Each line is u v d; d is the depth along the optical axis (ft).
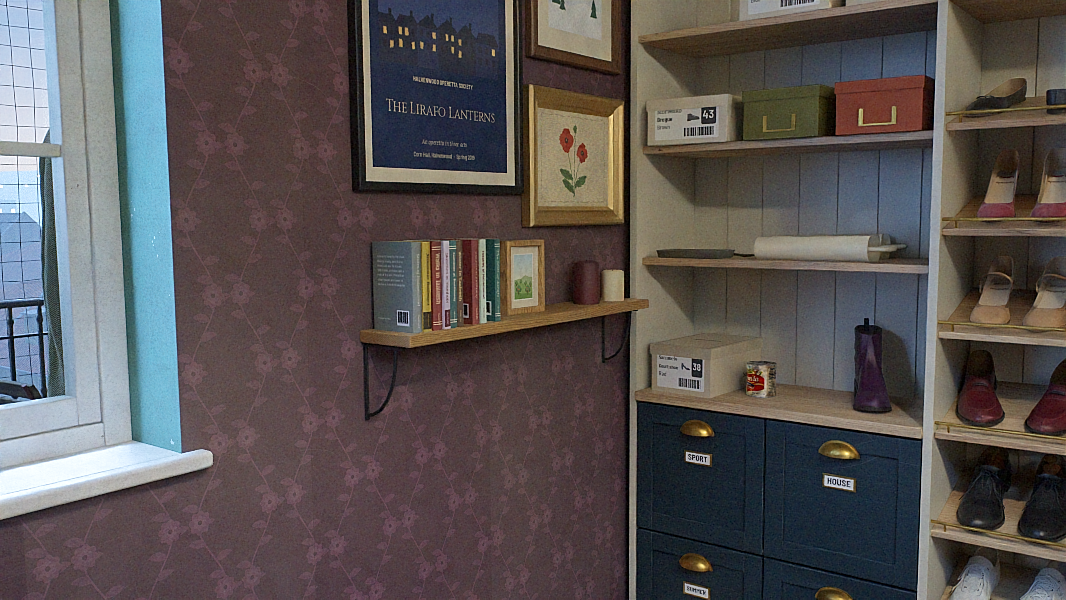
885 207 8.167
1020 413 7.109
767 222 8.847
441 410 6.760
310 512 5.840
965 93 7.244
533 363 7.618
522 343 7.486
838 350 8.531
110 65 5.181
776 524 7.851
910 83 6.938
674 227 9.006
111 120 5.202
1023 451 7.655
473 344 7.004
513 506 7.509
